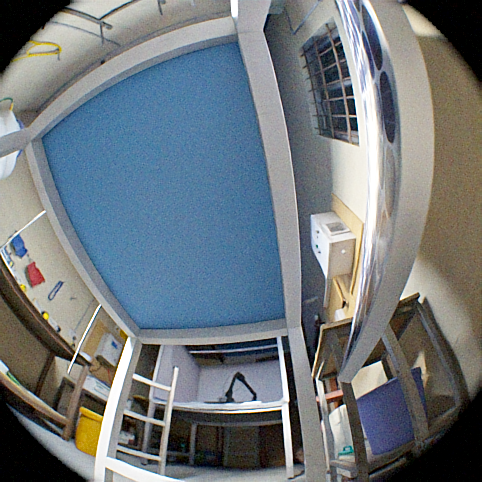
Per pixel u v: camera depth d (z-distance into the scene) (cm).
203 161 42.1
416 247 15.8
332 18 55.9
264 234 51.2
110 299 61.7
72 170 41.1
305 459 25.6
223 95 34.9
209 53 29.8
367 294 33.7
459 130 25.9
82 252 52.7
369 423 33.8
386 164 22.5
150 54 25.7
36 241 137.4
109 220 49.0
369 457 23.7
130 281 60.2
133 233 51.1
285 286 53.8
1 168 65.8
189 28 23.3
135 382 233.0
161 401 147.6
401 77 9.0
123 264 56.6
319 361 74.8
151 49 25.1
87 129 36.2
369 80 24.7
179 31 23.5
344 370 33.8
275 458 161.7
